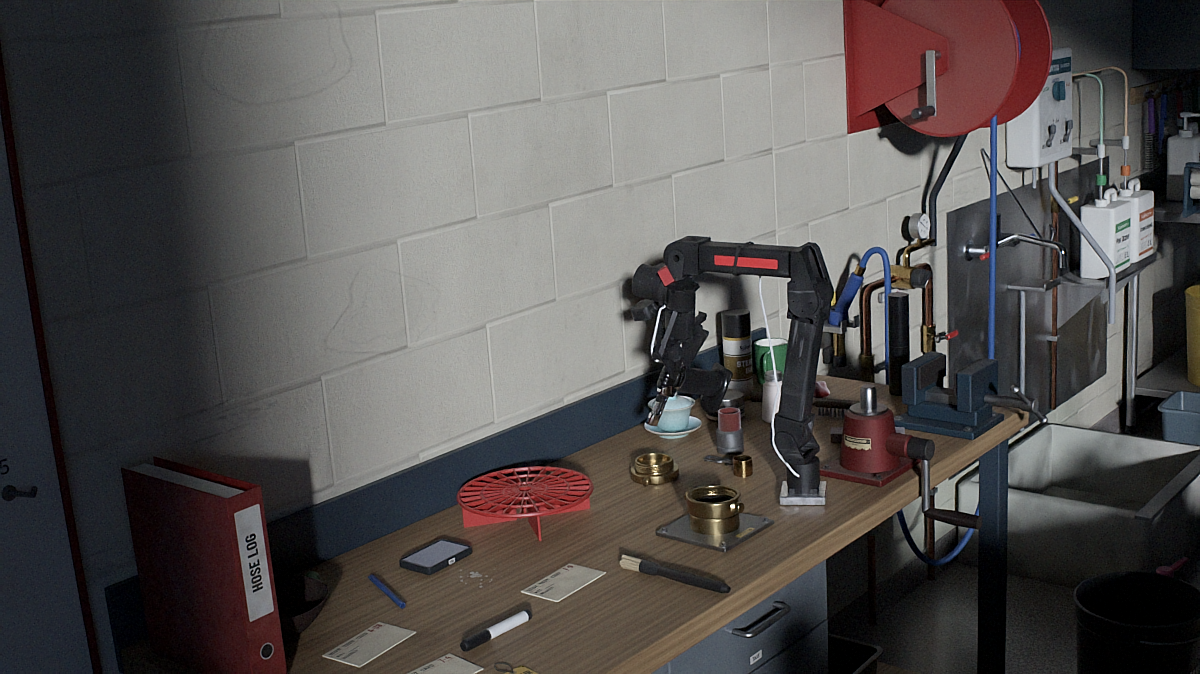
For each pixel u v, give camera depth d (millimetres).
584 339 2927
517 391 2787
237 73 2211
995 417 2882
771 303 3456
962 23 3426
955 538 4398
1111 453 4645
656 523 2492
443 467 2623
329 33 2342
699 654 2173
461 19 2569
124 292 2097
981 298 4367
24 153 1949
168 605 2043
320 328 2393
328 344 2410
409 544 2473
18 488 1970
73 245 2023
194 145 2165
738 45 3242
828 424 2968
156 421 2162
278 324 2324
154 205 2121
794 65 3431
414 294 2551
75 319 2040
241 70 2216
